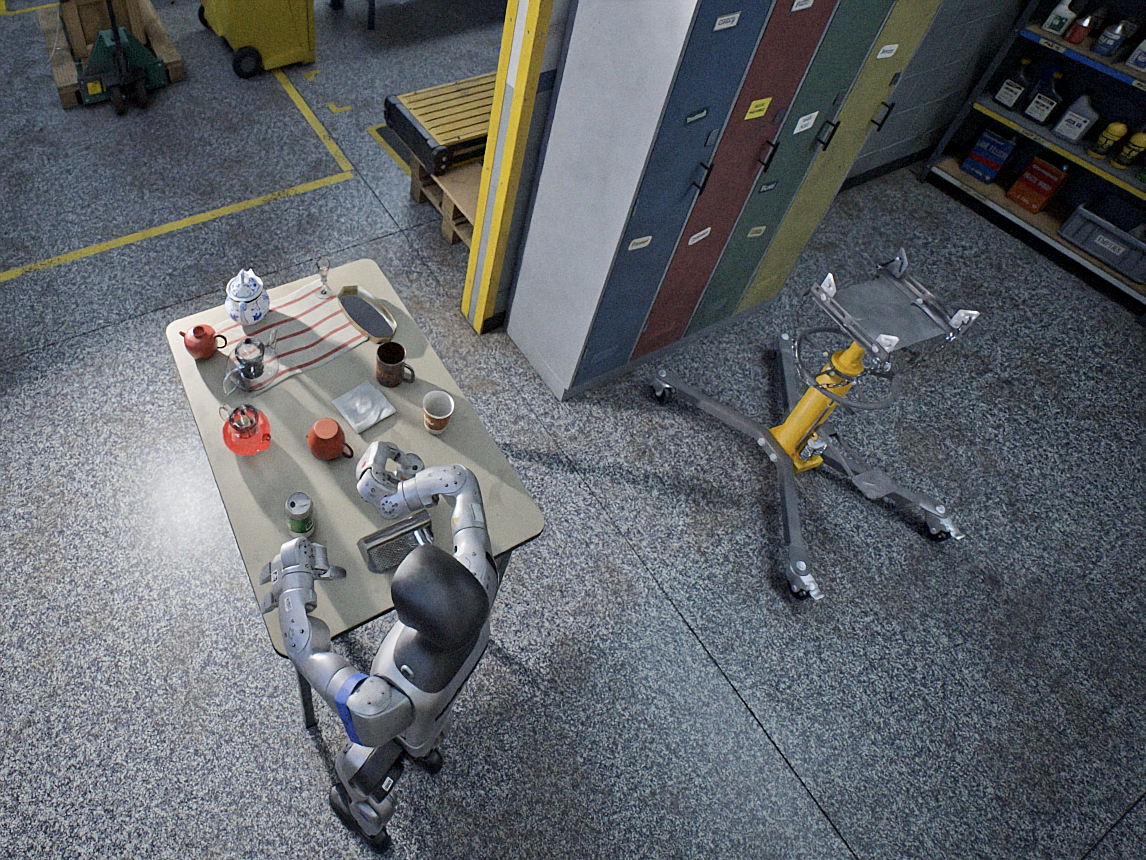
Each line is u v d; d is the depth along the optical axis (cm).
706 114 198.7
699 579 230.2
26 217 358.3
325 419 174.3
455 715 202.8
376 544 150.7
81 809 186.0
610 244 224.5
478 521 124.5
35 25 510.0
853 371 223.2
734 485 254.1
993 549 235.9
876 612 221.8
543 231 257.8
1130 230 320.6
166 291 322.0
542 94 229.9
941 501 248.7
